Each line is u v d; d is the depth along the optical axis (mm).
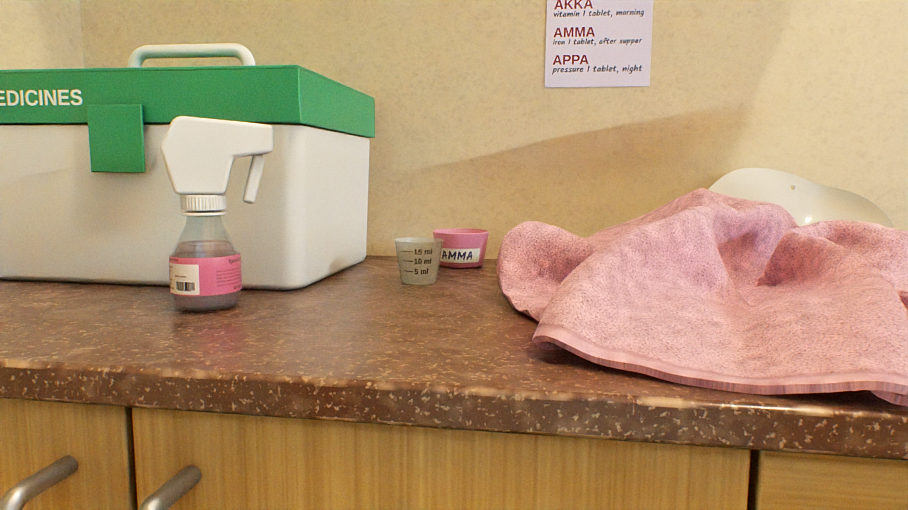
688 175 637
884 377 244
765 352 287
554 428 262
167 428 306
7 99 483
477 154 666
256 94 453
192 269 395
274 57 685
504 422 265
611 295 327
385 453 290
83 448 314
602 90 639
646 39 626
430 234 684
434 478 288
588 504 279
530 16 641
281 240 469
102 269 494
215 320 382
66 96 475
